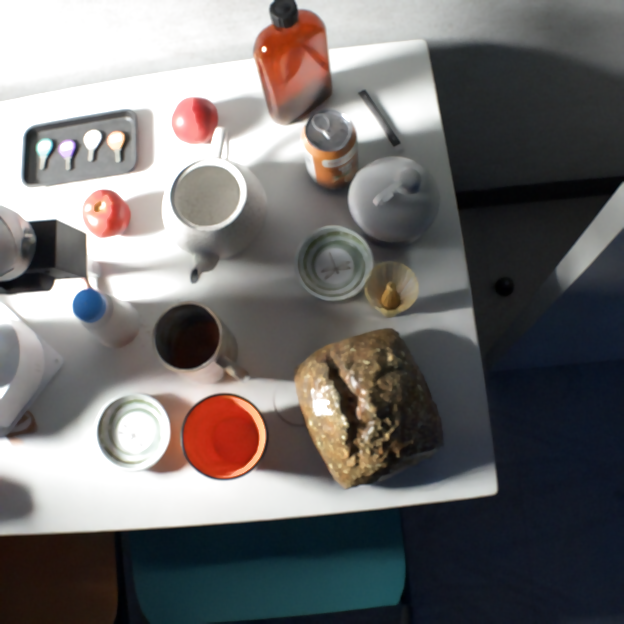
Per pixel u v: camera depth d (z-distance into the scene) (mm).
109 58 987
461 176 1527
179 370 801
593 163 1511
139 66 1017
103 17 895
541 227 1679
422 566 1517
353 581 1105
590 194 1673
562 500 1528
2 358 833
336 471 809
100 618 1111
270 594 1111
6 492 875
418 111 960
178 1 885
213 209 938
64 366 909
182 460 871
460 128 1311
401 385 797
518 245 1672
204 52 1004
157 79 1001
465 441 854
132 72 1029
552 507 1526
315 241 911
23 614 1124
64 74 1008
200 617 1103
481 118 1279
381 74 978
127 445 871
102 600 1119
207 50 1000
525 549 1509
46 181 972
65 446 884
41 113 1003
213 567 1128
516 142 1386
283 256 924
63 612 1120
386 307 853
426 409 806
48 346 911
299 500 851
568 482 1537
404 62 980
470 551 1517
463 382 871
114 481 870
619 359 1583
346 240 911
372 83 975
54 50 948
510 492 1541
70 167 970
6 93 1031
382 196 829
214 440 872
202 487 862
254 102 980
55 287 936
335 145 834
